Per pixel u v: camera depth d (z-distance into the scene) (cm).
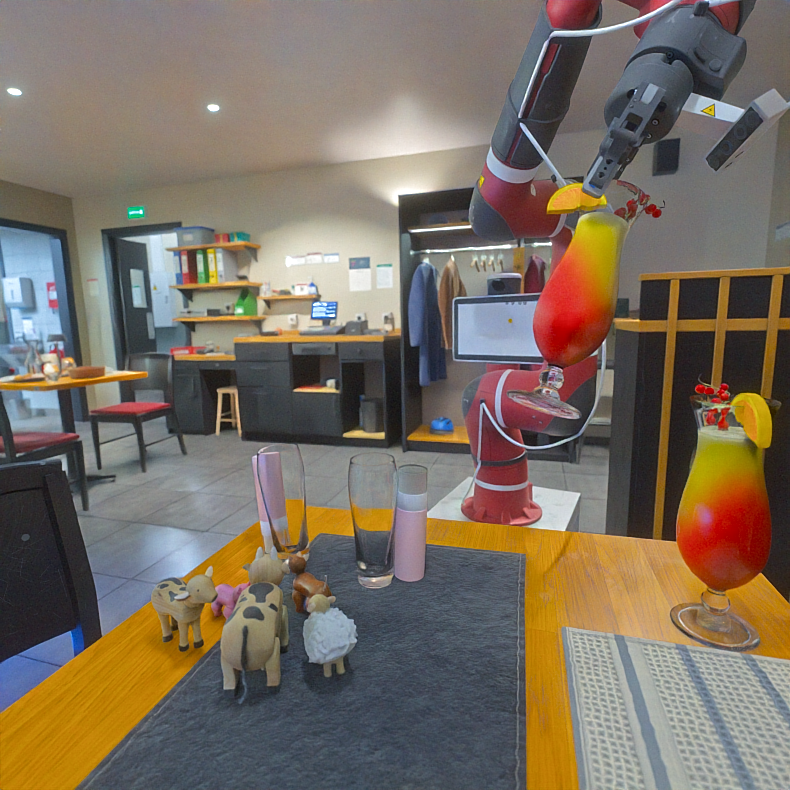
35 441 250.5
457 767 32.9
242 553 65.1
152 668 43.6
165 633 46.2
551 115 67.8
